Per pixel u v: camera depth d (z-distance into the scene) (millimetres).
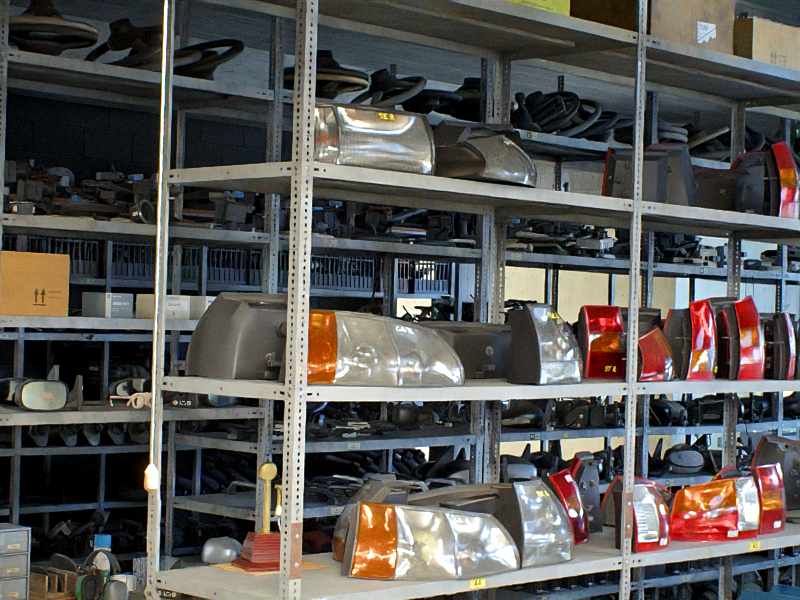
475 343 5468
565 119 7668
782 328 6226
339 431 6752
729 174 6524
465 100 7358
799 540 6189
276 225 6370
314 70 4406
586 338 5693
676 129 8346
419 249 6942
